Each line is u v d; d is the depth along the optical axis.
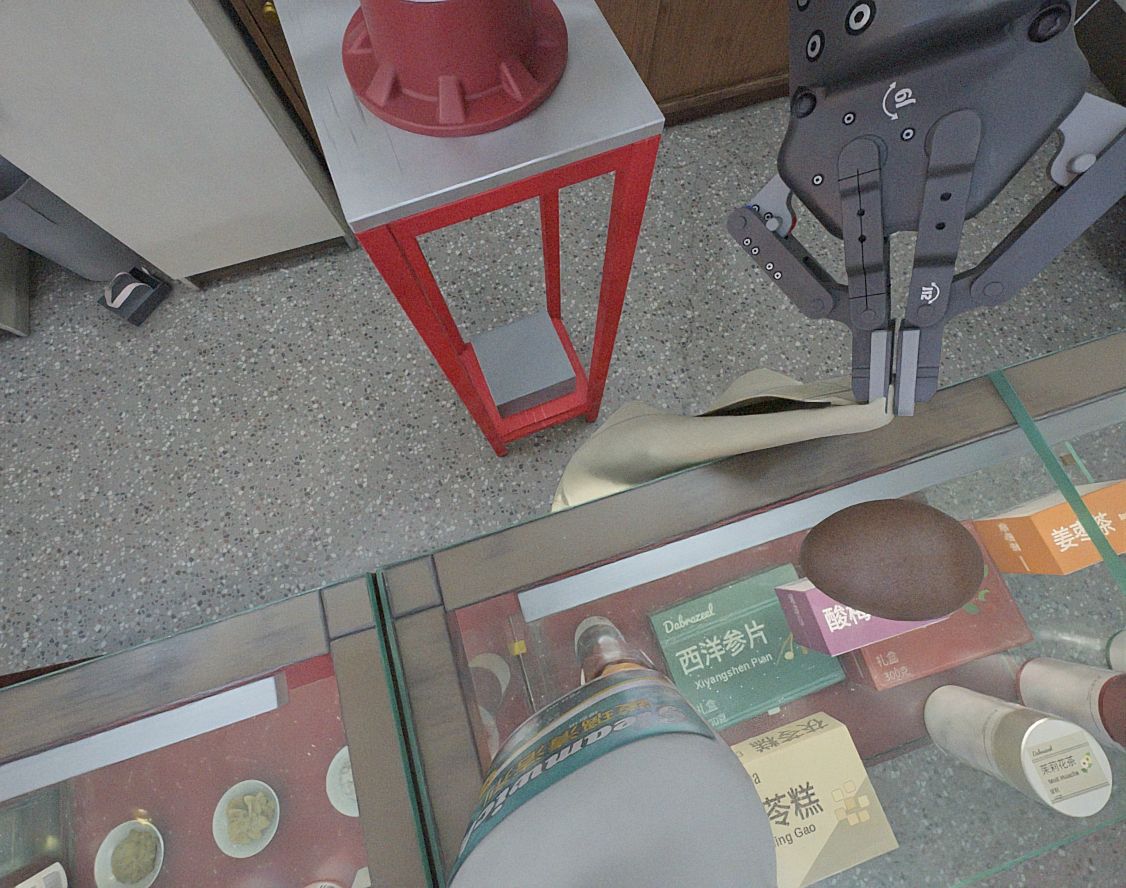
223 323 1.398
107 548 1.220
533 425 1.166
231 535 1.227
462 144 0.407
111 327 1.396
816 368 1.347
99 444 1.297
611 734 0.160
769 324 1.387
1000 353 1.357
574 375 1.076
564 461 1.276
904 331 0.180
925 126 0.154
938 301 0.169
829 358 1.355
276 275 1.442
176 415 1.319
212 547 1.219
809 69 0.153
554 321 1.227
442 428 1.304
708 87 1.489
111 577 1.200
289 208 1.239
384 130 0.412
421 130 0.405
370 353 1.368
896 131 0.158
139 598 1.185
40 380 1.351
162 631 1.164
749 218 0.194
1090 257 1.443
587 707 0.198
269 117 1.032
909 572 0.204
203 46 0.867
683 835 0.113
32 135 0.914
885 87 0.155
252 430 1.306
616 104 0.418
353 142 0.408
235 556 1.212
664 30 1.275
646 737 0.150
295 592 1.187
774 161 1.551
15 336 1.390
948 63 0.145
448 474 1.268
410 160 0.403
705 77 1.452
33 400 1.334
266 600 1.182
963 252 1.451
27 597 1.188
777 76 1.511
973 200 0.154
